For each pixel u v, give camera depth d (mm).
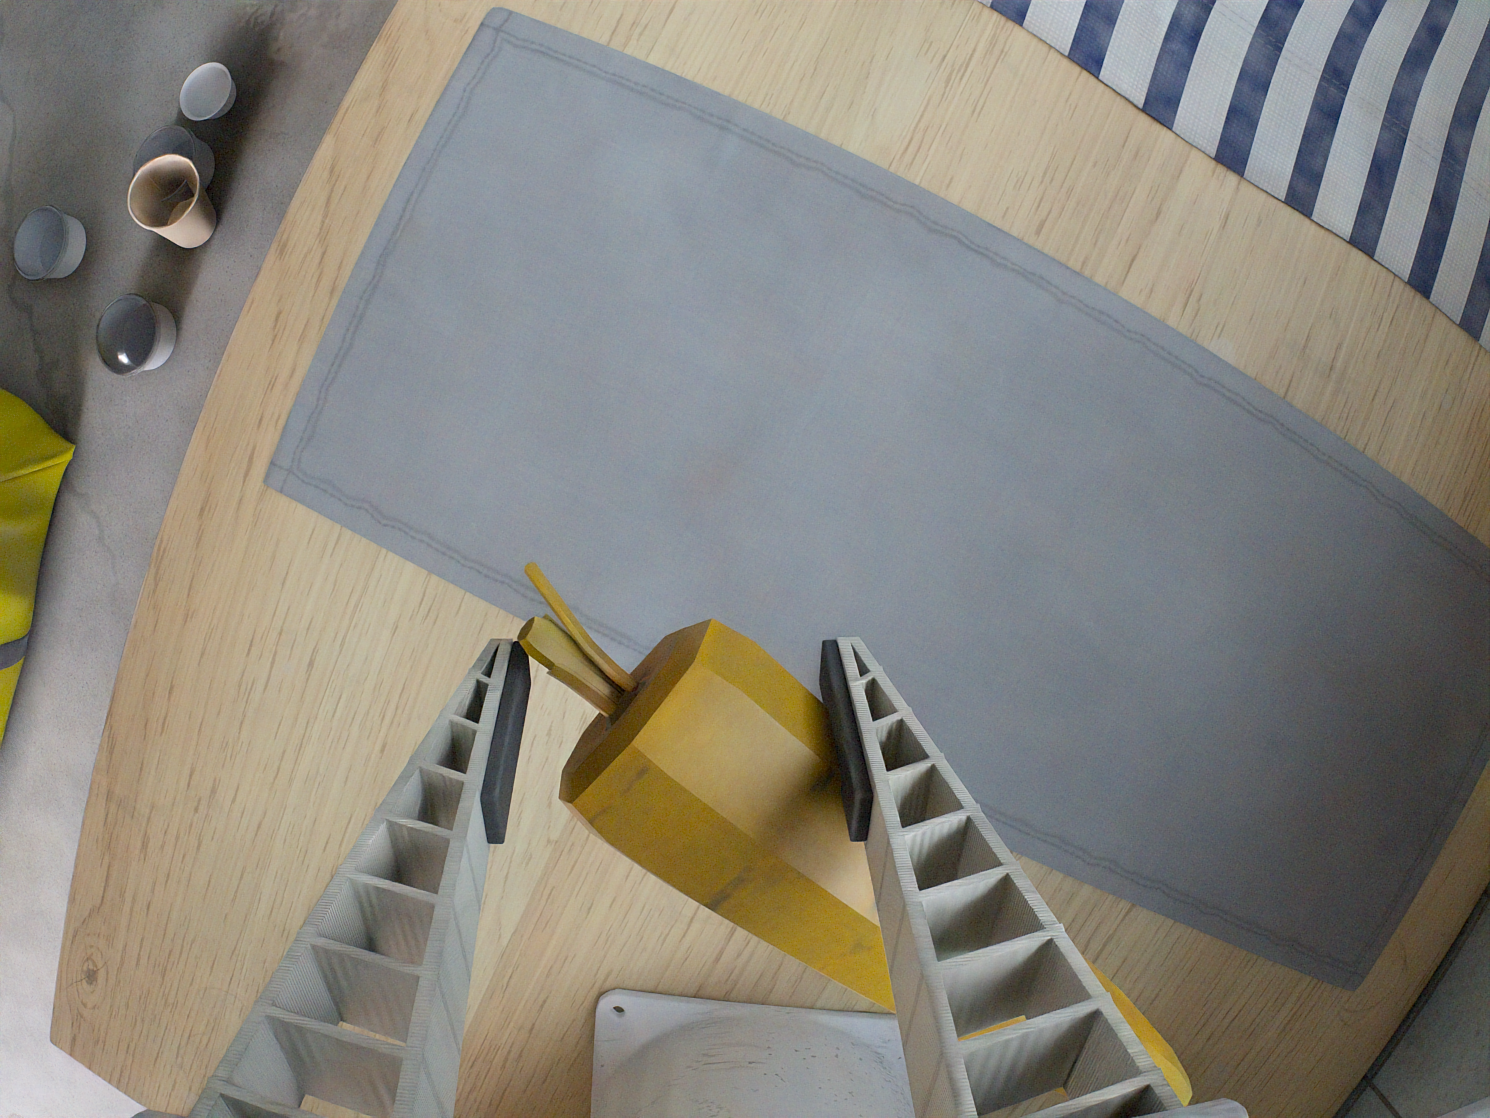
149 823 360
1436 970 364
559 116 322
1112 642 341
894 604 341
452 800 115
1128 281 326
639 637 344
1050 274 326
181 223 996
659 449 336
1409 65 309
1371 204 317
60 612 1177
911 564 339
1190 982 359
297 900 362
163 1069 377
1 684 1097
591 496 338
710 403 333
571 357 332
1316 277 323
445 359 333
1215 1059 364
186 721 354
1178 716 344
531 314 331
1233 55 312
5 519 1021
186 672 351
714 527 339
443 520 341
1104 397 330
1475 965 341
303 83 1084
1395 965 358
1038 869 353
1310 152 316
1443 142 312
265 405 337
